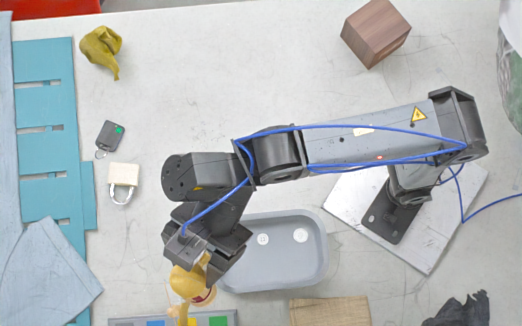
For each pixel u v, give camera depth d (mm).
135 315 1561
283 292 1578
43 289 1550
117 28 1679
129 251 1585
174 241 1201
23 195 1591
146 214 1601
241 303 1571
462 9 1710
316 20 1696
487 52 1692
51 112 1627
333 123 1166
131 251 1586
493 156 1646
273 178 1164
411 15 1704
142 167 1621
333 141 1160
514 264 1602
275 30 1688
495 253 1606
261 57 1675
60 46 1656
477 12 1710
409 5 1709
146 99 1650
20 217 1580
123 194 1608
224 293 1574
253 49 1678
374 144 1163
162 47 1674
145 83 1657
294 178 1191
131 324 1504
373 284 1586
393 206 1601
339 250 1598
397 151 1163
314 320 1564
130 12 1689
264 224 1598
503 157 1647
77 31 1675
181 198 1162
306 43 1685
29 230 1575
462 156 1219
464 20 1705
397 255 1588
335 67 1676
